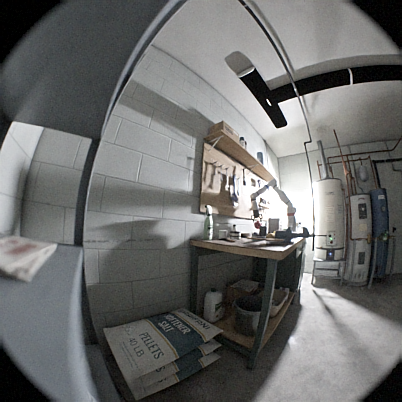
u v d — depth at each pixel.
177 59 1.038
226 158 1.483
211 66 1.141
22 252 0.091
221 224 1.377
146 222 0.843
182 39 0.791
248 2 0.348
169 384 0.360
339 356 0.339
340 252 1.591
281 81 1.183
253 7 0.389
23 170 0.284
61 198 0.483
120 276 0.680
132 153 0.789
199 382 0.430
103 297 0.579
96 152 0.355
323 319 0.850
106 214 0.666
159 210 0.916
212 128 1.285
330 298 1.189
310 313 1.030
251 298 0.976
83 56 0.090
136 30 0.083
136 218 0.797
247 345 0.632
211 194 1.268
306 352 0.532
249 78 1.188
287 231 0.923
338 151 2.099
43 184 0.405
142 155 0.839
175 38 0.772
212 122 1.391
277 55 0.852
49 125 0.211
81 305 0.268
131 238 0.762
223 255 1.374
